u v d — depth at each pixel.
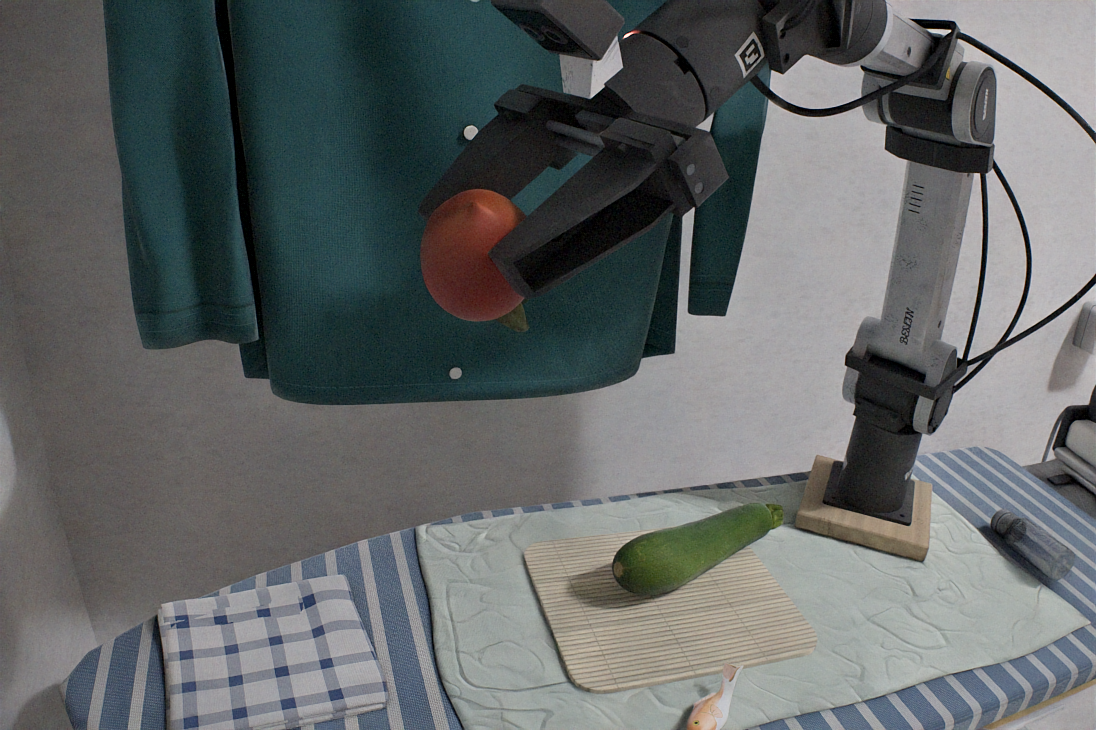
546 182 0.587
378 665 0.570
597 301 0.638
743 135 0.612
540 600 0.651
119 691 0.520
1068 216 0.964
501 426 0.843
